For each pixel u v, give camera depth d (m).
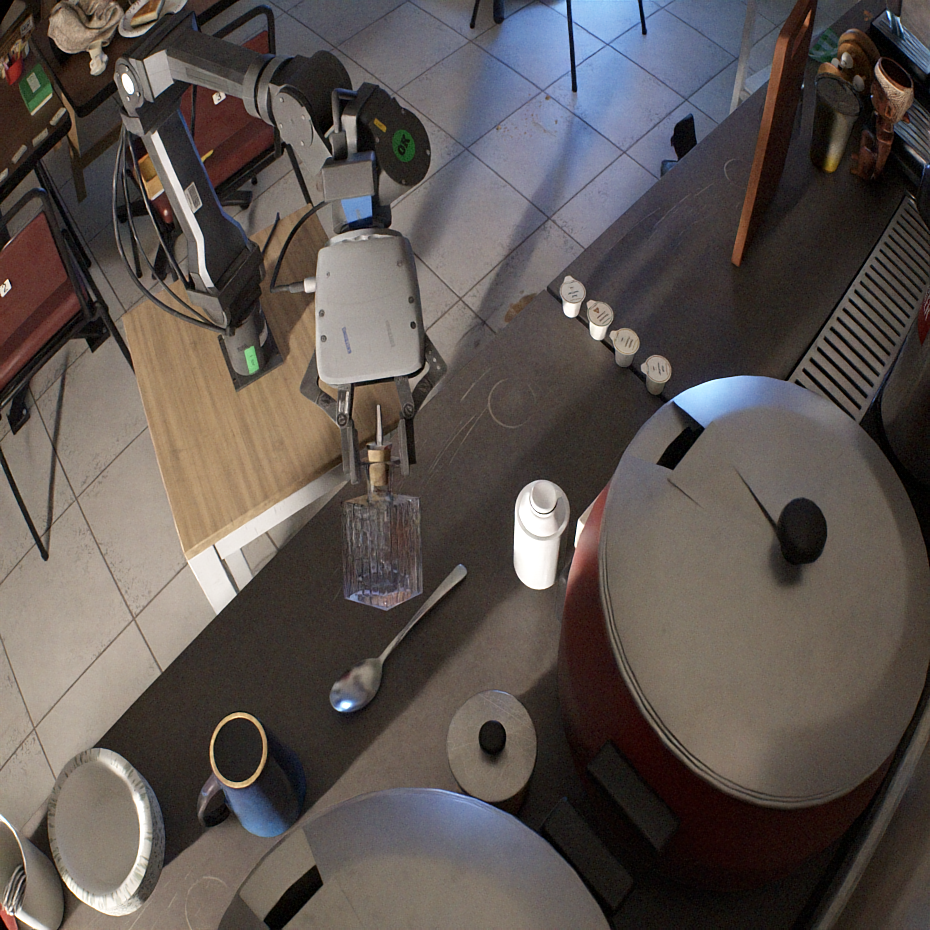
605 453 0.971
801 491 0.579
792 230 1.146
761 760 0.501
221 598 1.069
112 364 2.256
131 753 0.808
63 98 2.317
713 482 0.587
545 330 1.059
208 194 0.922
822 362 0.984
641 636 0.546
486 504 0.943
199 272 0.944
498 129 2.657
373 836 0.485
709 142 1.239
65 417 2.174
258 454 1.030
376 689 0.837
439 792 0.513
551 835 0.542
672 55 2.889
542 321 1.066
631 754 0.563
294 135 0.675
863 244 1.137
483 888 0.465
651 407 1.000
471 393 1.016
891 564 0.552
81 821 0.729
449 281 2.349
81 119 2.891
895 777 0.696
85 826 0.732
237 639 0.872
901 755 0.720
